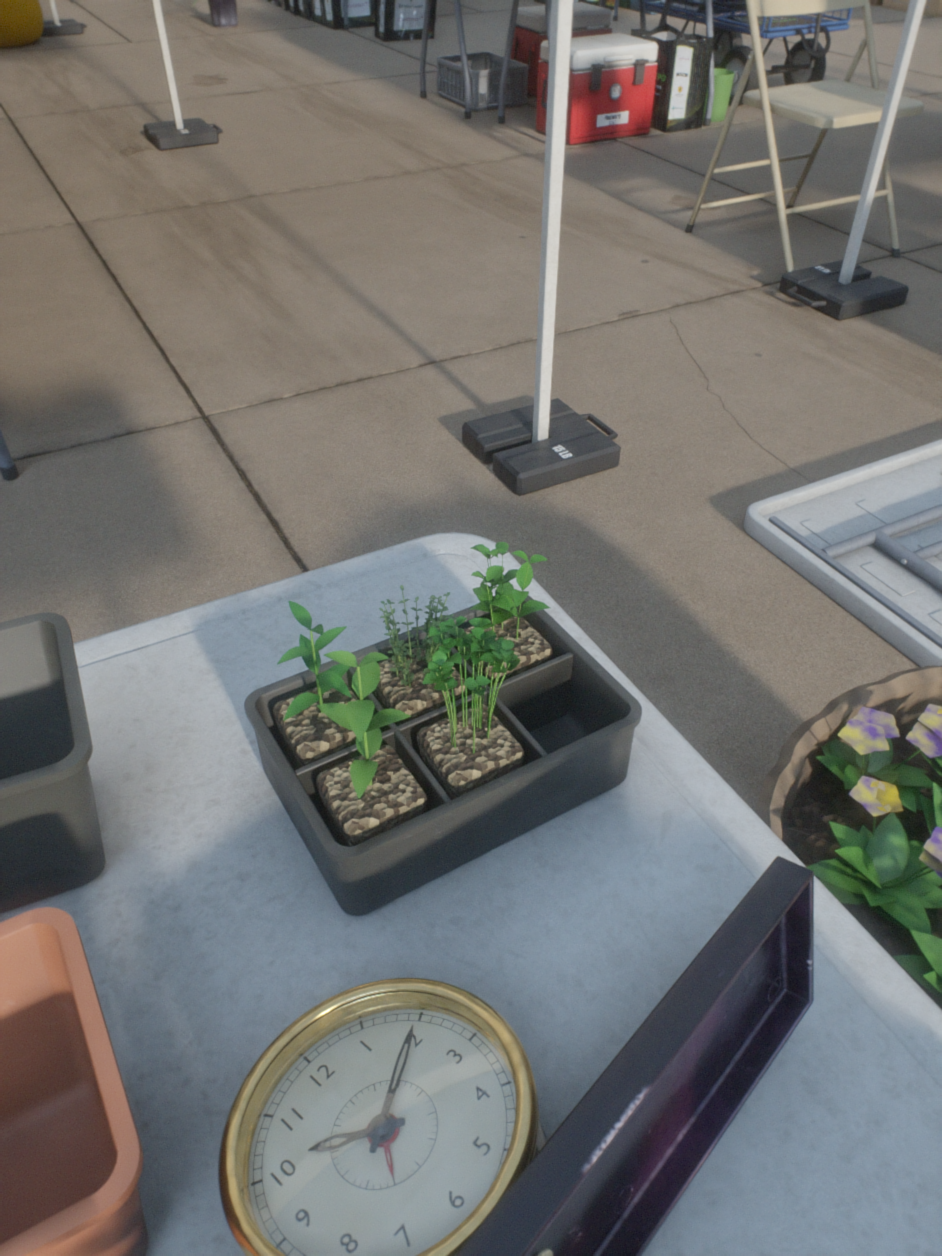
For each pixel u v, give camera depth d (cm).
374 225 323.2
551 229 174.1
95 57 544.0
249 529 186.1
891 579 170.1
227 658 49.1
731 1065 31.8
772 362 242.9
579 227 321.8
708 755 141.6
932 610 164.0
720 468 203.6
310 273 289.5
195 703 46.6
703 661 157.3
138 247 306.6
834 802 88.3
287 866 39.4
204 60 537.7
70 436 213.8
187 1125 31.7
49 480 199.7
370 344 250.9
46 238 313.0
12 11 549.5
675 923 37.4
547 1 370.6
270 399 227.8
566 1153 23.9
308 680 41.6
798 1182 30.4
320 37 593.0
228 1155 26.4
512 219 328.1
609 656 158.2
